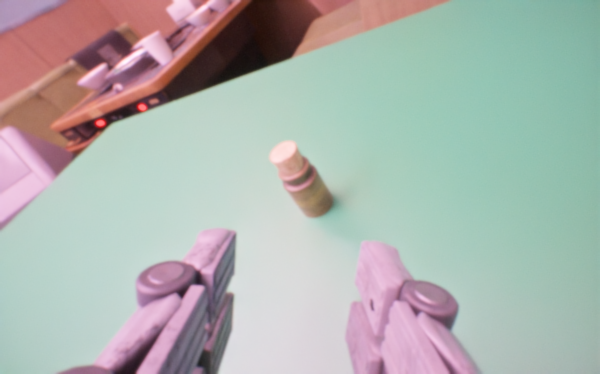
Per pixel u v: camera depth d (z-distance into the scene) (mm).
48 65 1797
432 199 219
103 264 371
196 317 66
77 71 1832
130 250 364
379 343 94
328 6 1711
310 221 260
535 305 150
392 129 295
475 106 264
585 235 161
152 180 480
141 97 927
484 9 372
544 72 255
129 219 423
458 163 231
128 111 1111
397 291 83
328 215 255
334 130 340
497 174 209
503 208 191
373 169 269
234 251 105
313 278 220
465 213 200
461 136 248
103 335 282
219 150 443
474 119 254
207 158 443
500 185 203
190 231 333
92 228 459
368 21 517
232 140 446
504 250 174
